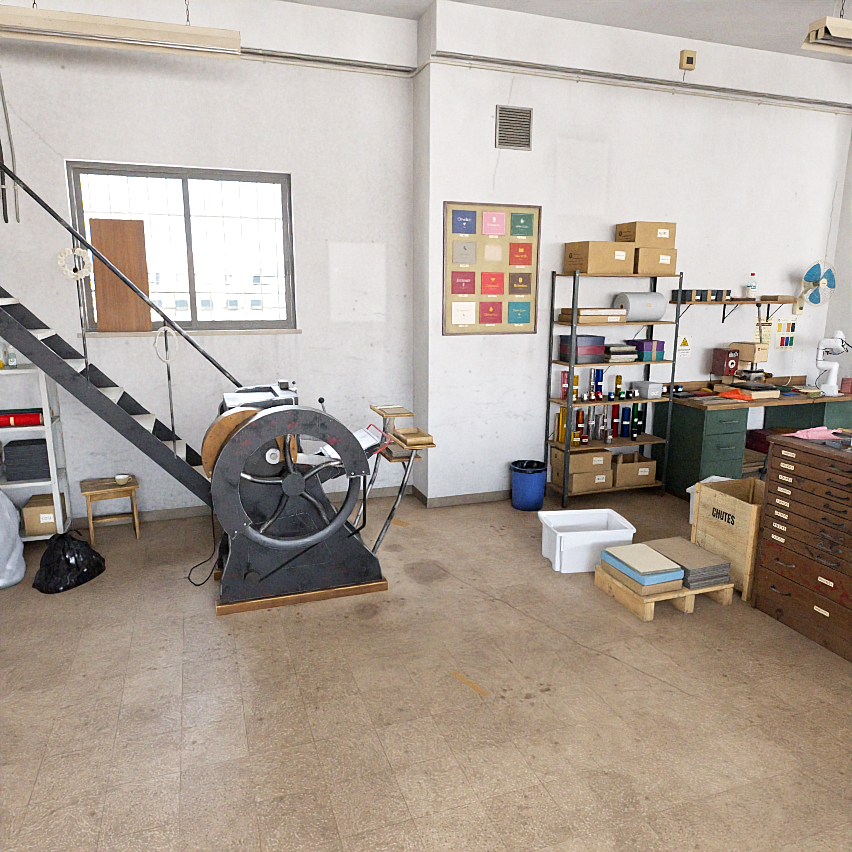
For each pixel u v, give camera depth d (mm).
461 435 5351
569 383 5175
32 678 3032
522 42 4748
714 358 5839
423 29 4763
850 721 2761
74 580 3935
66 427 4731
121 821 2228
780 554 3522
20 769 2464
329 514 3727
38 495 4696
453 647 3310
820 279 6289
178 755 2541
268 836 2170
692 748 2595
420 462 5489
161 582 4014
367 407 5455
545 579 4083
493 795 2350
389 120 5051
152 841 2149
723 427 5401
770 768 2489
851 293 6153
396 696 2913
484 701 2881
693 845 2144
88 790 2363
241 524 3322
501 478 5557
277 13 4542
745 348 5692
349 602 3774
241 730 2686
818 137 5945
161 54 4465
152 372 4848
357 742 2619
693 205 5648
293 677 3050
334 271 5142
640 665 3161
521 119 4974
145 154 4552
